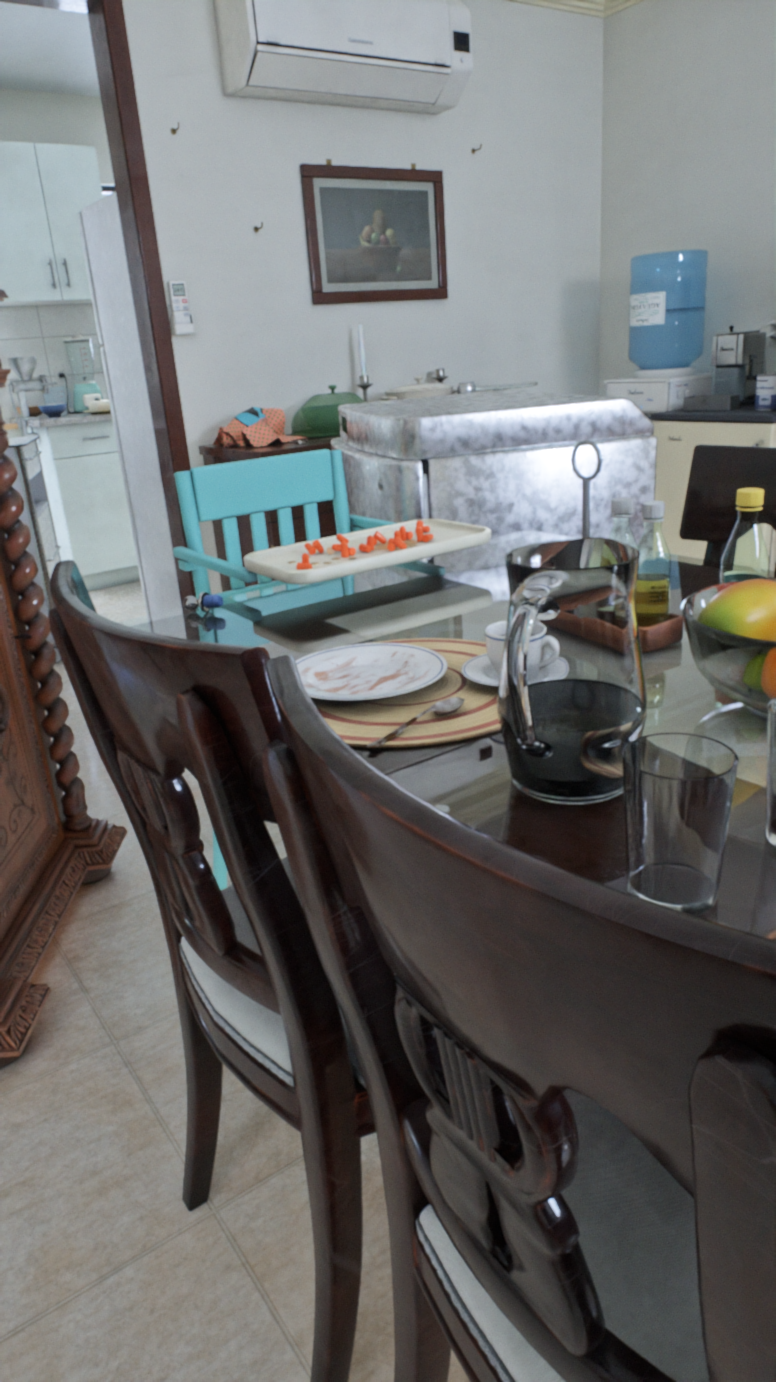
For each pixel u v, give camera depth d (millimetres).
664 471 3122
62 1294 1165
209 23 2650
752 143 3095
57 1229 1254
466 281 3391
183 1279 1172
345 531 1860
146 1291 1160
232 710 677
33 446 3705
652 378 3299
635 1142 738
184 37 2621
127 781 918
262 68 2615
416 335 3328
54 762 2047
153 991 1716
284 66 2638
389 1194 766
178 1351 1087
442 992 466
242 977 884
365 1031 661
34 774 1902
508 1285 568
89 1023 1644
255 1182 1302
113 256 3101
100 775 2647
